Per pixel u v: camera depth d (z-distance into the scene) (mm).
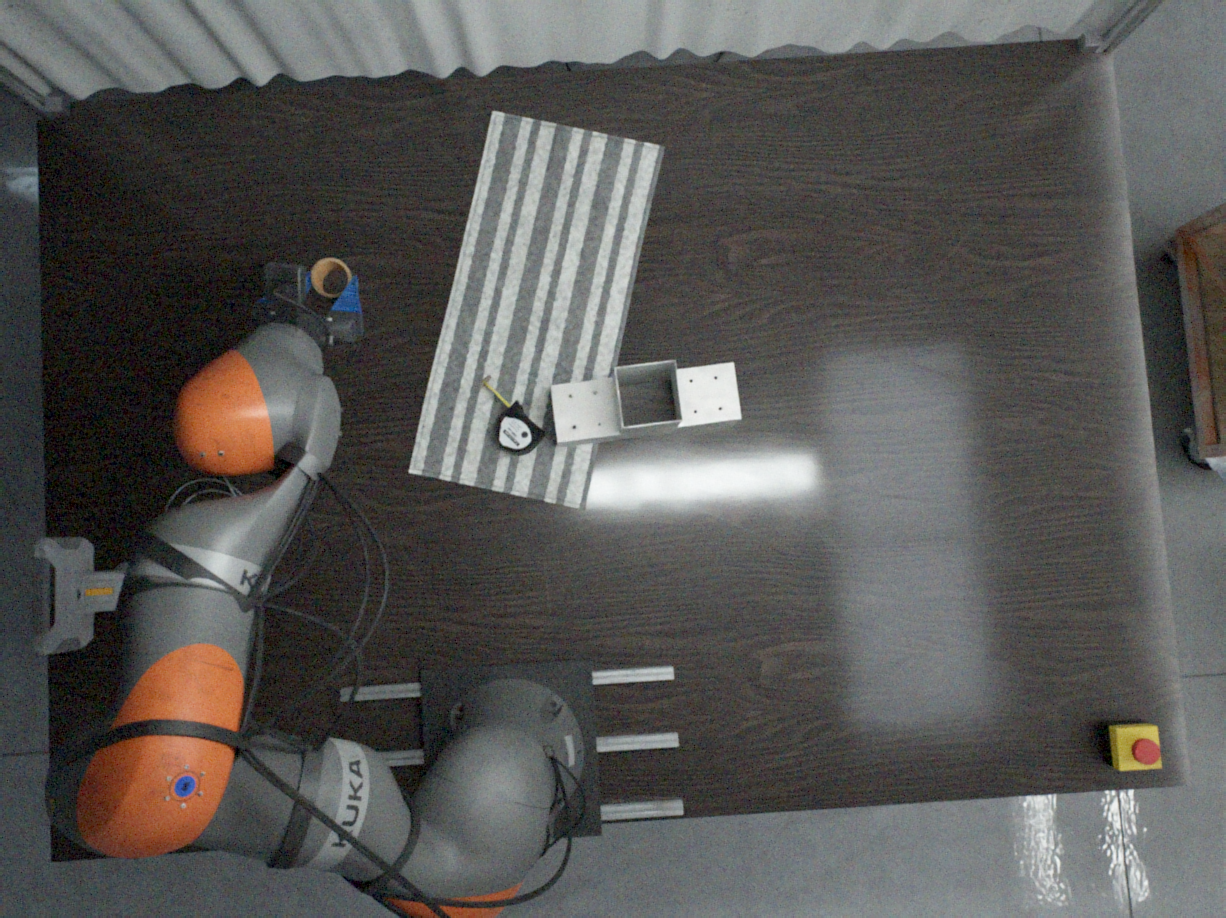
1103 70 1635
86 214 1616
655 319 1602
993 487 1580
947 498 1579
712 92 1633
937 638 1561
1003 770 1545
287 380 1003
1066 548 1572
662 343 1599
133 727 816
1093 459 1584
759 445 1586
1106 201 1617
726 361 1597
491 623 1563
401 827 1022
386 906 1042
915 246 1612
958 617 1564
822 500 1579
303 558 1572
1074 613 1564
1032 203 1617
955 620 1564
